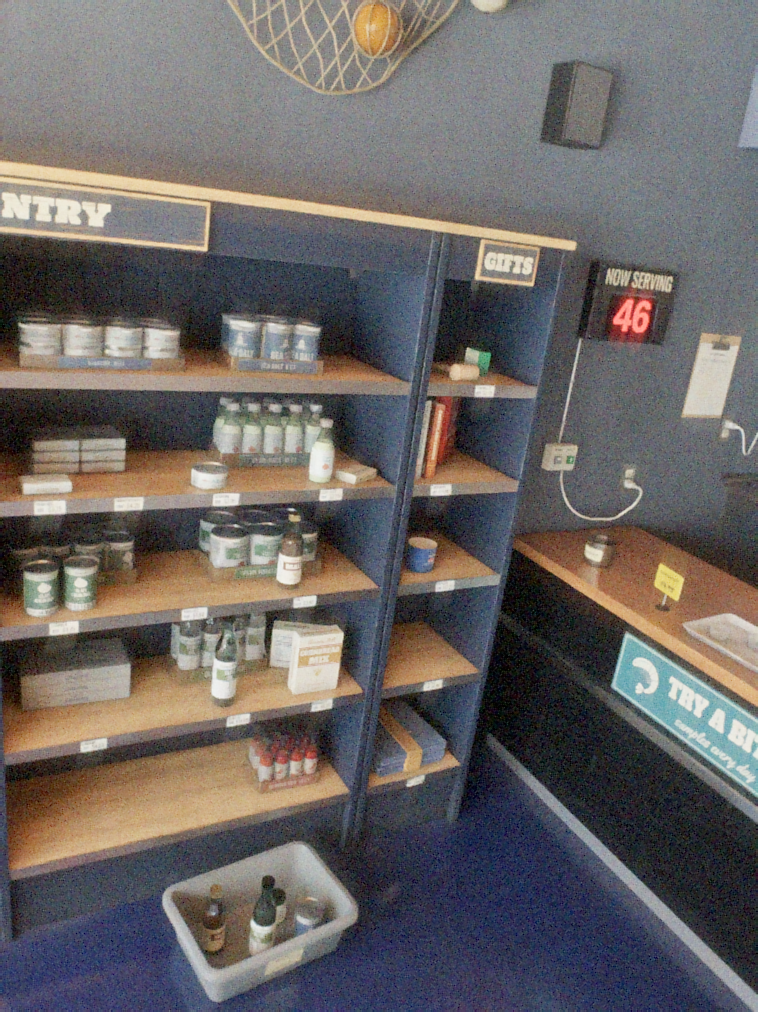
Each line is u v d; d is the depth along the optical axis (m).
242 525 2.306
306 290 2.257
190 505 1.925
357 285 2.324
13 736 1.990
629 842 2.533
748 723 2.138
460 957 2.267
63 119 1.844
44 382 1.673
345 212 1.839
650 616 2.443
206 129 1.999
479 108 2.323
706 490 3.415
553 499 3.006
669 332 2.992
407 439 2.150
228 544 2.170
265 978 2.094
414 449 2.172
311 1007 2.058
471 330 2.560
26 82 1.783
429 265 2.001
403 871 2.552
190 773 2.496
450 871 2.578
